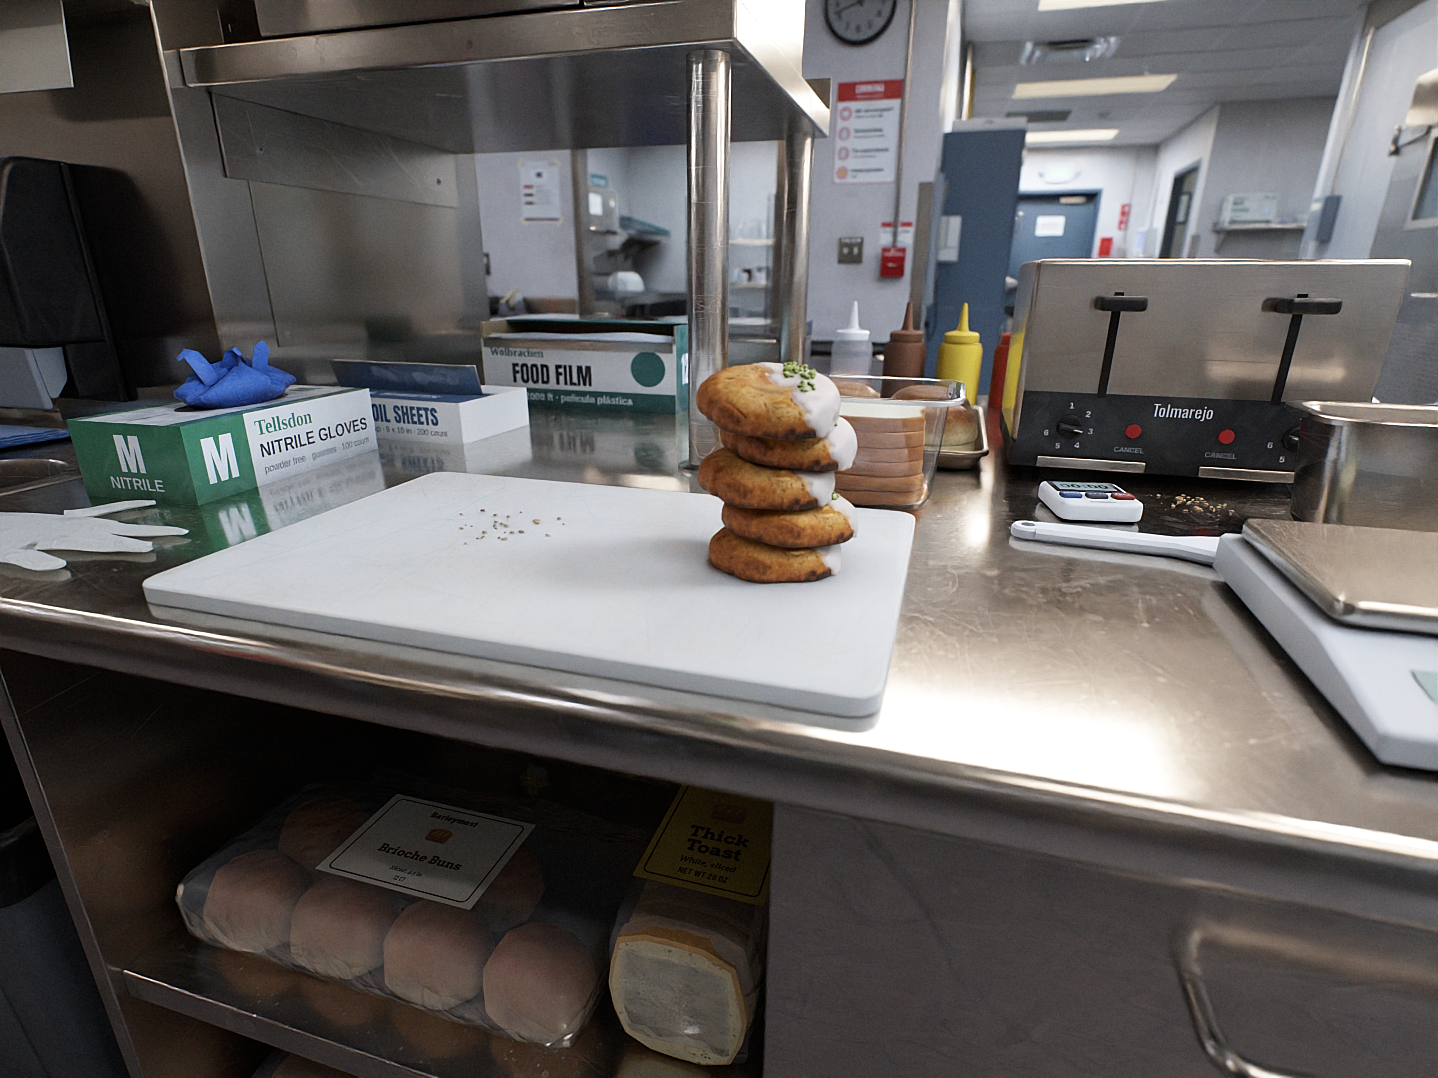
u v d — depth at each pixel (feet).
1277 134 22.032
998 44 16.782
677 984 1.852
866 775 1.078
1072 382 2.451
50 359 2.841
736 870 2.012
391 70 2.431
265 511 2.153
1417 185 11.604
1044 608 1.549
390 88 2.663
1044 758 1.066
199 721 2.349
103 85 2.674
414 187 3.782
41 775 1.937
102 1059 2.647
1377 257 12.533
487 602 1.461
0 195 2.620
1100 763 1.056
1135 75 19.274
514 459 2.776
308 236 3.216
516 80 2.544
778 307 12.065
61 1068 2.630
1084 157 29.802
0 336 2.772
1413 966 0.983
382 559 1.678
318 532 1.851
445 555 1.704
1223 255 23.337
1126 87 20.479
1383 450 1.782
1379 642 1.192
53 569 1.724
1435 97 11.411
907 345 4.201
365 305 3.565
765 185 26.509
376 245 3.592
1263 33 15.929
